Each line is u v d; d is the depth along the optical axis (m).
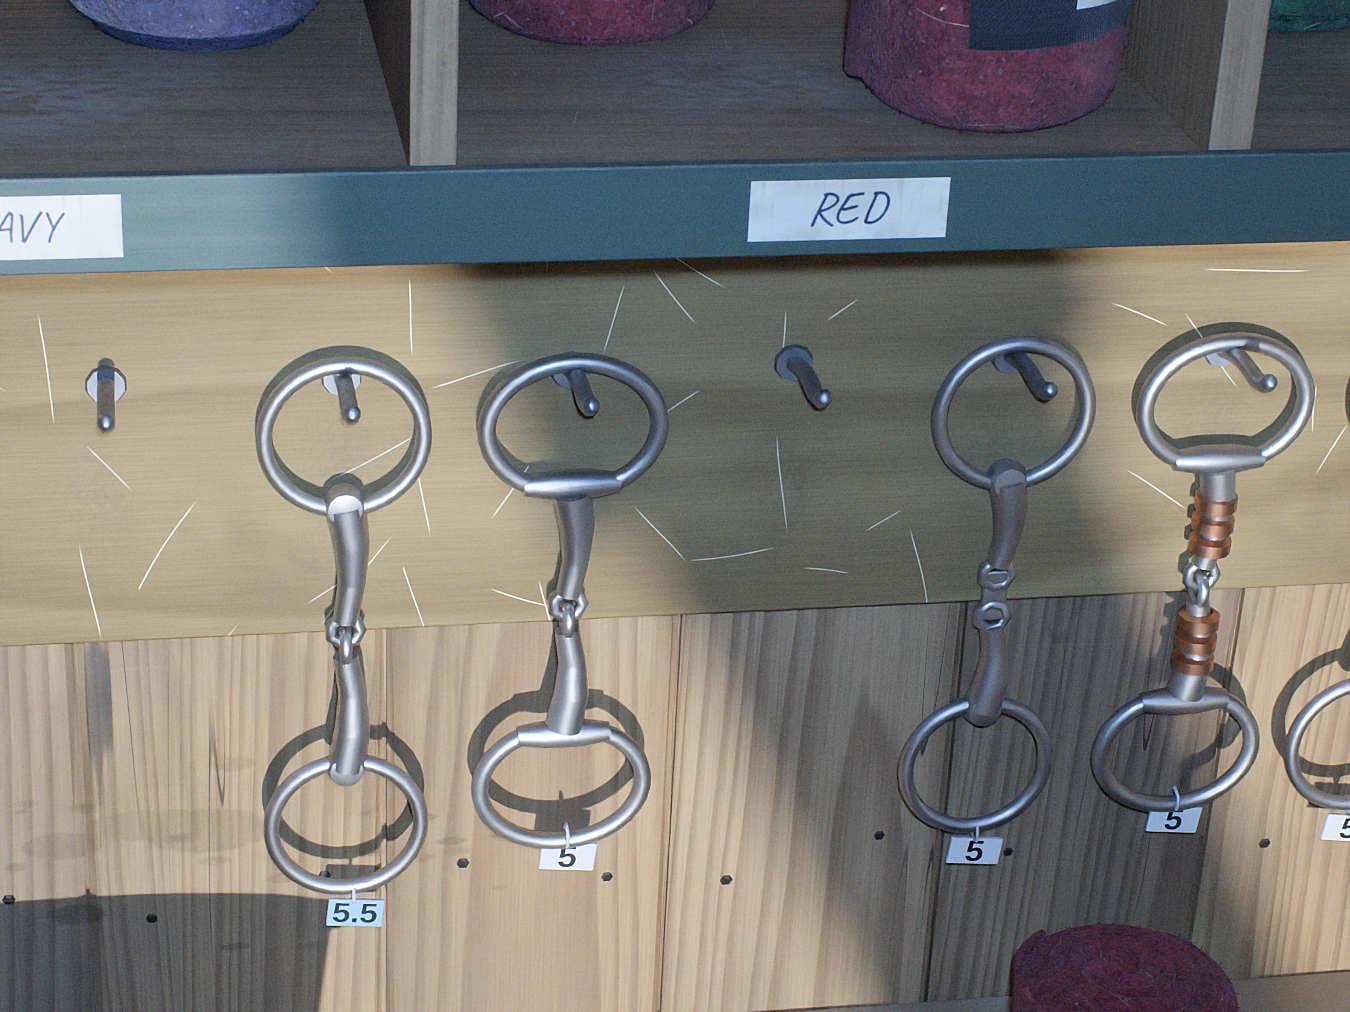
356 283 1.243
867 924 1.469
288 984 1.425
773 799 1.425
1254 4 1.020
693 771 1.410
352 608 1.292
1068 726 1.436
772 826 1.432
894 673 1.404
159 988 1.412
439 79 0.981
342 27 1.128
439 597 1.319
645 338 1.279
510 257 1.006
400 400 1.272
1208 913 1.504
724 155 1.023
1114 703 1.435
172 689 1.339
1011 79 1.031
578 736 1.342
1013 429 1.332
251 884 1.395
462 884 1.417
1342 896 1.514
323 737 1.365
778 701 1.400
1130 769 1.455
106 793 1.358
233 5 1.078
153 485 1.270
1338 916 1.520
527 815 1.405
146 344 1.239
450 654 1.357
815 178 1.012
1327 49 1.159
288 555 1.296
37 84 1.055
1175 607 1.415
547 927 1.437
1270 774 1.471
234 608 1.304
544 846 1.369
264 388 1.258
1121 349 1.322
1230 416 1.349
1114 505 1.359
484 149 1.018
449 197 0.992
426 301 1.253
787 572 1.345
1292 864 1.499
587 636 1.365
